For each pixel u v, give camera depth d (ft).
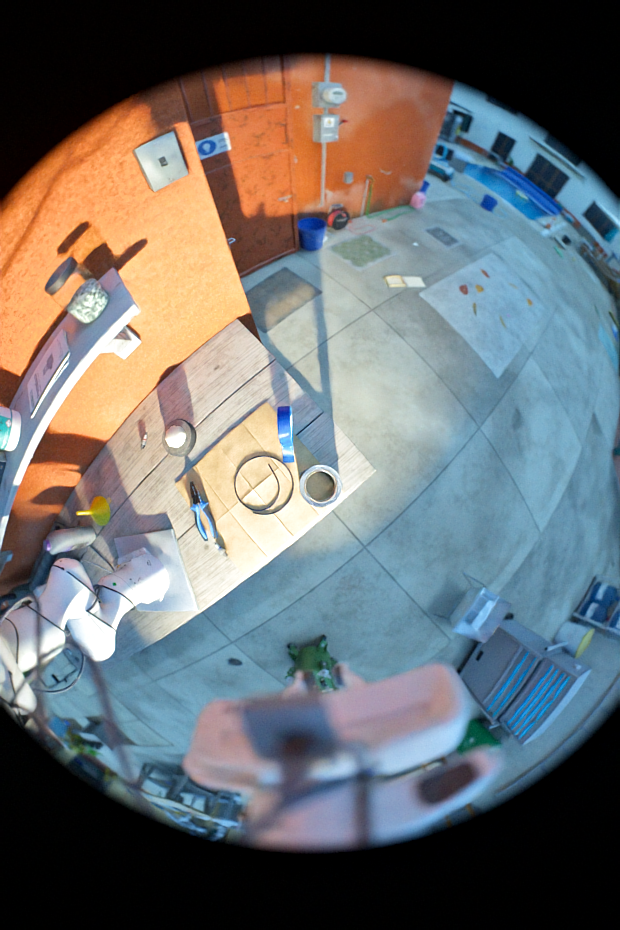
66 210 0.354
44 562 1.873
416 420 5.197
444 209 6.360
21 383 0.895
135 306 0.937
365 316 5.497
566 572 4.636
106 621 1.124
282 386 2.389
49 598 0.759
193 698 4.307
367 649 4.596
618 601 2.617
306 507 2.247
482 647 4.067
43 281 0.597
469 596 3.899
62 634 0.677
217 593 2.159
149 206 0.780
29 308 0.628
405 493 5.021
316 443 2.326
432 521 4.947
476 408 5.235
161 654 4.503
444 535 4.907
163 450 2.323
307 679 0.526
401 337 5.433
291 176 3.130
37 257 0.431
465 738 3.170
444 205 6.423
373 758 0.215
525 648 2.767
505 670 2.875
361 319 5.485
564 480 5.004
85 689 3.932
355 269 5.698
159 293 1.505
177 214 0.984
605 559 4.555
